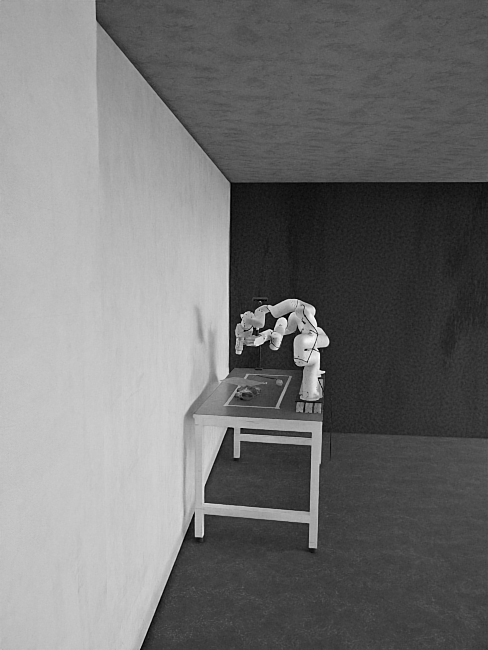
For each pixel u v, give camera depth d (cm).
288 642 247.5
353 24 173.2
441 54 197.4
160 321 264.4
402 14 165.8
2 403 50.0
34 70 54.6
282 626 258.3
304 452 492.6
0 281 49.2
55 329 60.8
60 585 63.7
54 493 61.5
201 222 374.8
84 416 70.0
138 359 227.8
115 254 195.4
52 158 59.1
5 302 50.1
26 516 55.0
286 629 256.2
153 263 248.7
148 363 243.9
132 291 217.1
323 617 265.1
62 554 64.1
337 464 464.5
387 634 253.6
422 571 305.5
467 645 246.9
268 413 327.8
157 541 268.2
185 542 333.8
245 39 186.0
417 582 294.9
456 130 311.0
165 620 261.6
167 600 276.9
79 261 67.2
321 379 404.9
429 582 295.1
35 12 54.6
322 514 372.7
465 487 420.1
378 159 402.4
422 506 386.6
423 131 314.3
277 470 449.7
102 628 78.6
